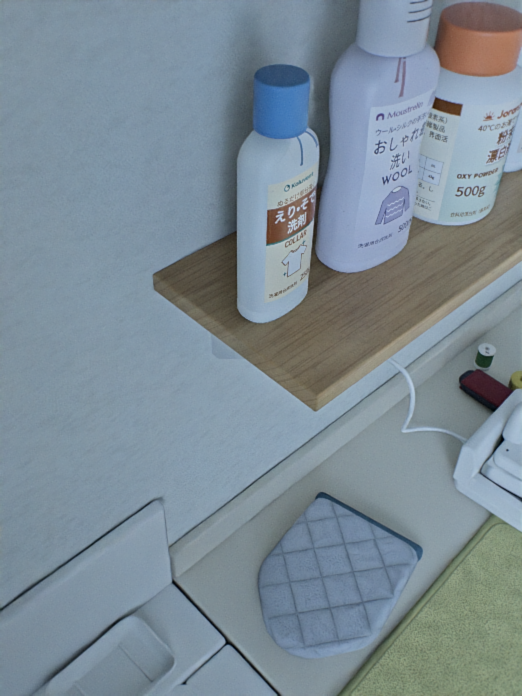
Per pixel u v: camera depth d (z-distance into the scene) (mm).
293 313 595
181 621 882
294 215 527
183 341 708
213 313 593
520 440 976
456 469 999
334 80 536
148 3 493
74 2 457
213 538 935
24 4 436
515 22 596
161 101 542
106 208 557
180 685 832
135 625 867
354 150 557
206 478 877
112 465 732
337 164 577
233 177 638
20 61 452
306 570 902
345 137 554
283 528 976
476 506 1008
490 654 859
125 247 592
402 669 844
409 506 1005
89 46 479
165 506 844
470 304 1184
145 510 802
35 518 690
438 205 674
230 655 855
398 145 564
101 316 613
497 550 956
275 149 488
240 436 882
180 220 620
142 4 490
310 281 625
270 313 576
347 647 843
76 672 829
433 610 895
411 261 648
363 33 520
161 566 872
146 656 848
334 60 652
